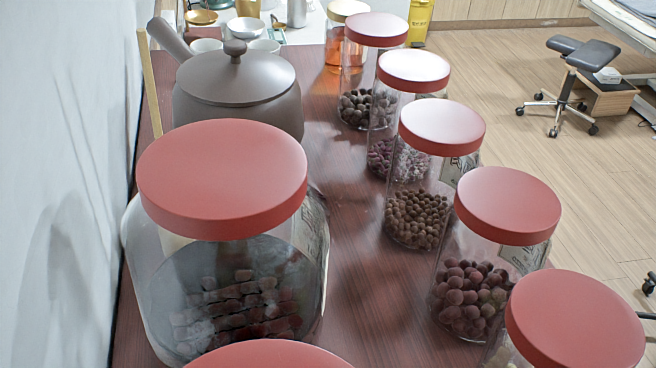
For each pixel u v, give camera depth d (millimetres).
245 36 1793
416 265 597
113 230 569
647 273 2177
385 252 610
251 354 250
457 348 515
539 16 4356
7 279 289
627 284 2242
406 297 561
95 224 494
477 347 517
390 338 520
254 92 607
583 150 3020
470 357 508
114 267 558
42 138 367
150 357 489
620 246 2421
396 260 601
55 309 362
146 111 814
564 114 3325
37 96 364
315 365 247
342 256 602
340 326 528
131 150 728
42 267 345
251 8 1922
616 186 2773
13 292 295
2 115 301
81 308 424
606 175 2844
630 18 2957
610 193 2724
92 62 538
